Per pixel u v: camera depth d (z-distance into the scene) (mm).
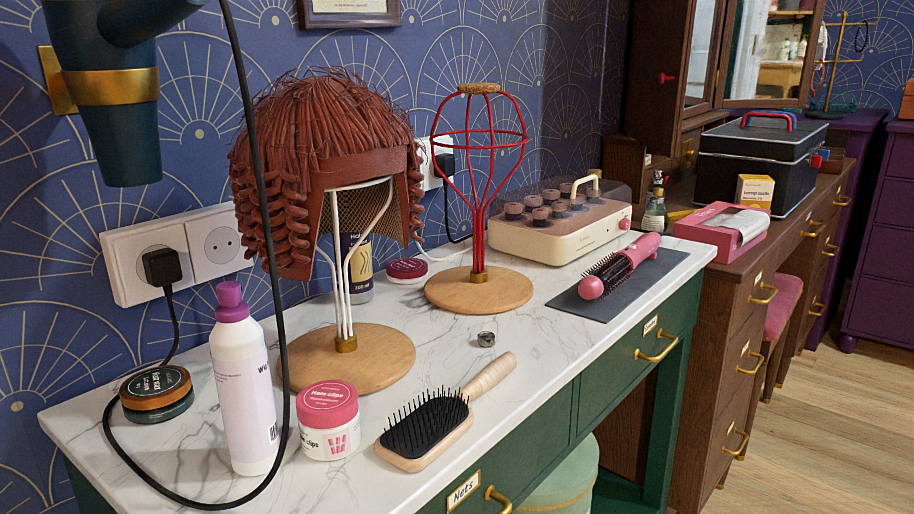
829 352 2303
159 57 705
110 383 721
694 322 1169
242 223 636
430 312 883
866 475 1681
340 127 581
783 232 1339
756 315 1366
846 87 2402
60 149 649
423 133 1078
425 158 1047
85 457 596
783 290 1749
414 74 1028
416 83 1037
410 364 729
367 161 593
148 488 554
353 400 581
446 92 1101
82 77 530
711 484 1406
